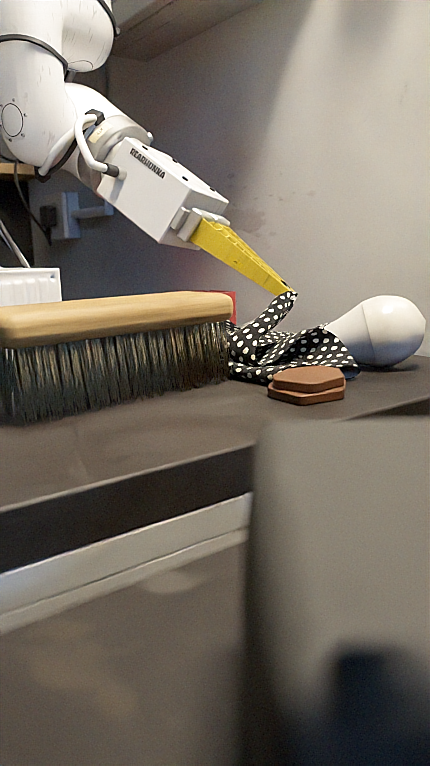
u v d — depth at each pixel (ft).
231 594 0.580
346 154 1.996
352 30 1.906
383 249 1.931
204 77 2.547
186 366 1.481
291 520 0.295
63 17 1.704
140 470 0.914
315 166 2.115
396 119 1.823
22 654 0.500
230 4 2.218
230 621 0.538
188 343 1.430
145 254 3.164
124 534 0.908
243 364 1.566
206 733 0.414
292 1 2.091
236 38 2.350
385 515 0.294
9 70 1.699
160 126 2.874
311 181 2.140
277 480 0.349
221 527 1.019
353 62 1.921
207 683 0.462
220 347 1.589
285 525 0.292
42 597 0.842
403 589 0.230
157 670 0.477
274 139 2.261
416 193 1.805
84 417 1.215
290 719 0.191
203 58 2.534
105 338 1.321
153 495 0.926
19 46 1.666
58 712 0.436
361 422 0.450
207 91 2.545
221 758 0.393
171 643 0.510
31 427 1.153
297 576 0.246
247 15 2.282
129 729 0.419
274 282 1.702
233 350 1.554
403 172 1.830
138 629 0.529
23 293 1.520
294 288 2.290
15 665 0.487
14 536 0.803
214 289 2.710
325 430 0.432
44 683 0.466
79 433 1.108
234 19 2.344
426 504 0.305
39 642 0.515
